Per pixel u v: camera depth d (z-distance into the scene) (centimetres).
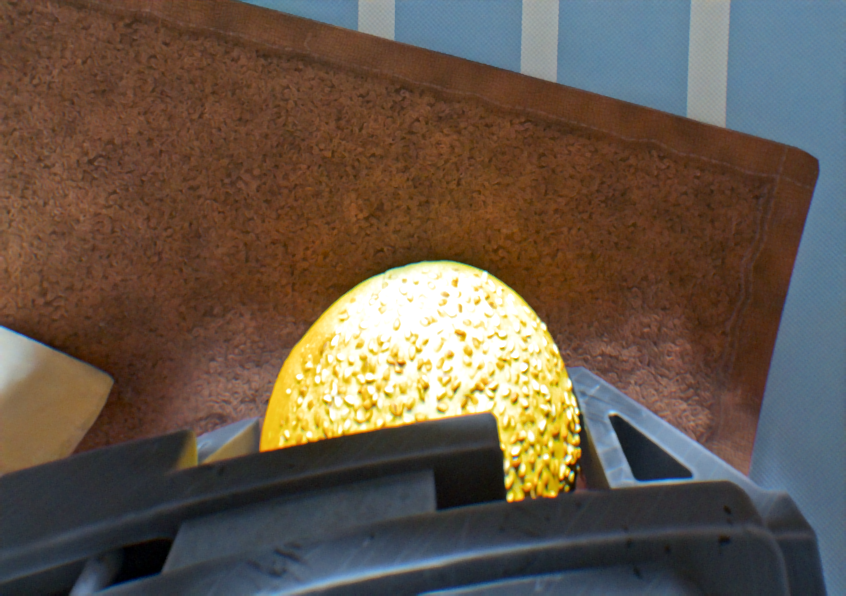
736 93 17.8
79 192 17.4
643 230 17.6
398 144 17.4
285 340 17.7
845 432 18.4
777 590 10.2
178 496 11.6
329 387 14.9
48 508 12.0
